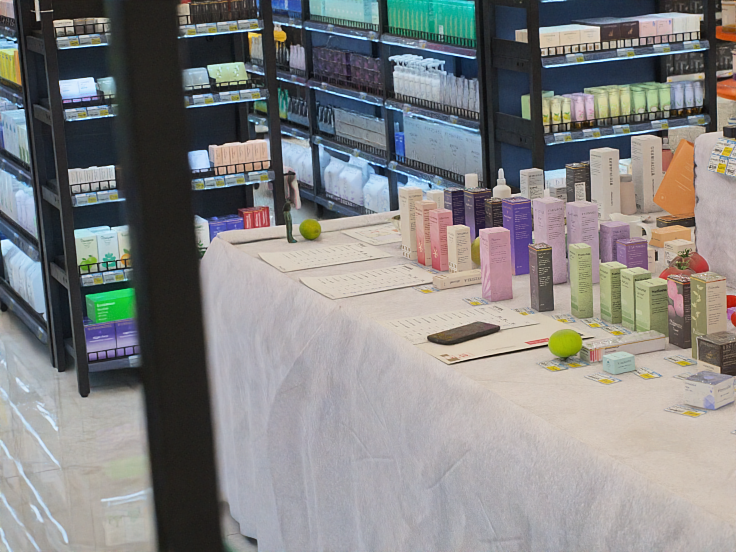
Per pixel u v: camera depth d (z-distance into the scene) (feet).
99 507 16.450
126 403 19.638
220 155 20.122
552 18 22.732
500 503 10.269
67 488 17.016
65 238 19.511
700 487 9.084
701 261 13.038
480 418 10.625
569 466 9.642
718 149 12.898
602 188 15.623
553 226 13.392
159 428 2.560
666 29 22.069
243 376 14.827
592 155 15.686
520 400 10.709
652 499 8.909
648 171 15.818
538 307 12.705
